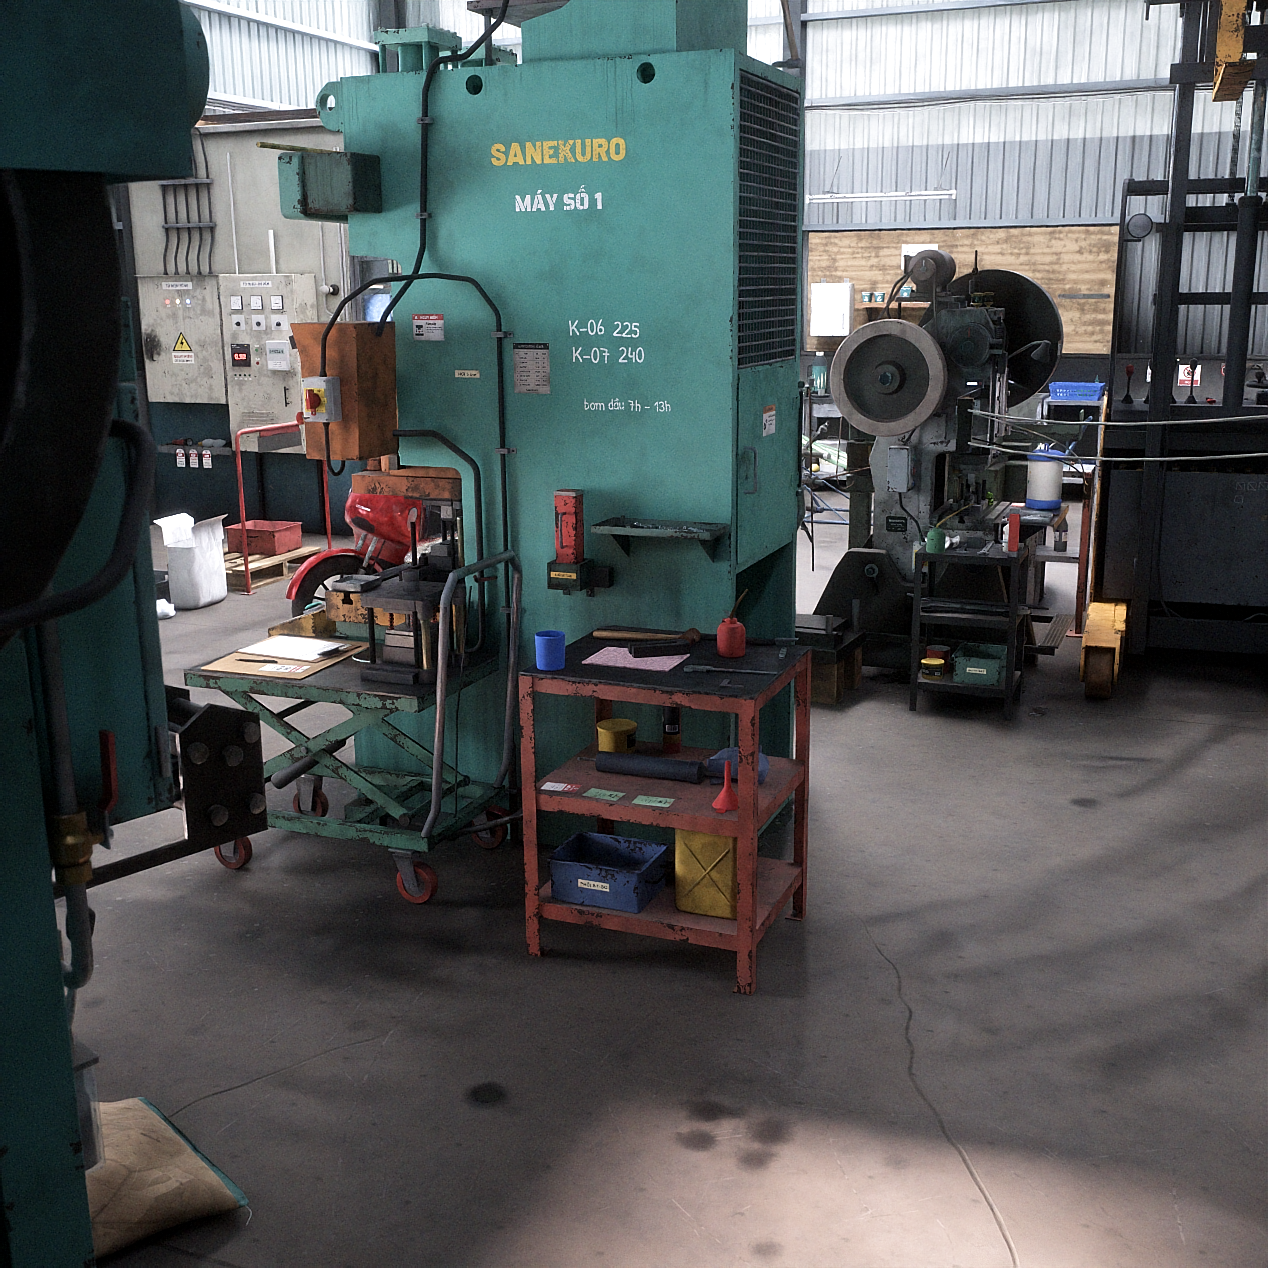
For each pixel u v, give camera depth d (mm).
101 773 1305
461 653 4362
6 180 958
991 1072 3304
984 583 6281
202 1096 3241
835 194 11744
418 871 4198
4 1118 1233
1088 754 5488
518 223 4217
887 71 11891
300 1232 2772
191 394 10386
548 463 4356
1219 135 11058
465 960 3876
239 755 2270
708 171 3967
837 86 12057
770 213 4582
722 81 3897
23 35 930
